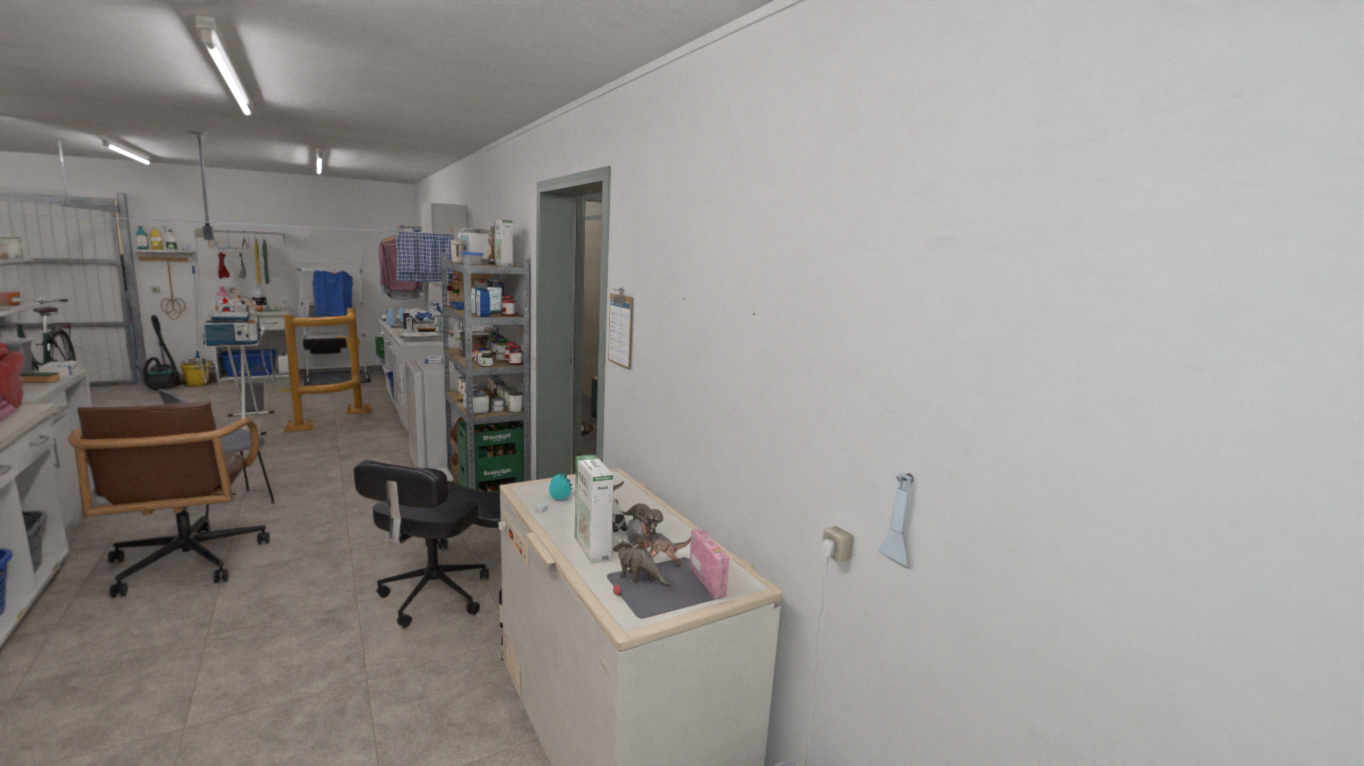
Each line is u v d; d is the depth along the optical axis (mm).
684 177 2206
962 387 1300
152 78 2882
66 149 5671
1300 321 828
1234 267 889
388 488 2677
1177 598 979
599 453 3034
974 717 1320
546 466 3955
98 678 2353
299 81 2865
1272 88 835
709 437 2176
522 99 3058
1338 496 805
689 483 2318
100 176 6374
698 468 2255
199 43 2319
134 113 3783
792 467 1798
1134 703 1042
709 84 2032
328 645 2660
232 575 3153
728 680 1711
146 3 1910
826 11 1559
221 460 2972
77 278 6436
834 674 1697
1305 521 836
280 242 7368
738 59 1888
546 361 3806
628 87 2538
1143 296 996
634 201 2557
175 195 6745
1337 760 814
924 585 1417
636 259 2576
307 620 2824
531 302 3872
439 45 2259
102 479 2808
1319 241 805
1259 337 869
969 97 1238
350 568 3299
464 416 3920
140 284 6746
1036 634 1190
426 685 2458
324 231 7587
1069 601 1131
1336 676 813
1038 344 1153
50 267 6301
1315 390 819
